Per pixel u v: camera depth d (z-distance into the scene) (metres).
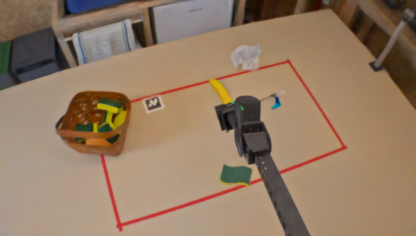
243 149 0.741
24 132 1.153
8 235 0.927
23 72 1.785
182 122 1.205
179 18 1.735
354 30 2.348
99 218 0.987
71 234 0.950
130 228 0.975
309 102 1.279
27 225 0.953
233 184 1.067
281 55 1.424
